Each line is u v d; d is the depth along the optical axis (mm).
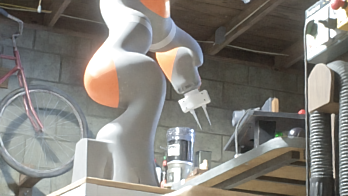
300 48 6498
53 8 5991
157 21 3021
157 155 6134
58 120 5944
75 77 6074
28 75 5955
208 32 6474
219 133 6357
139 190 2403
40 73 5990
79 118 5642
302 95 6703
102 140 2566
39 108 5923
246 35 6501
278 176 3013
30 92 5593
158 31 3058
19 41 6000
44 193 5769
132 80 2603
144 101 2598
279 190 3228
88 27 6386
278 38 6535
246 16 5981
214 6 6022
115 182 2373
